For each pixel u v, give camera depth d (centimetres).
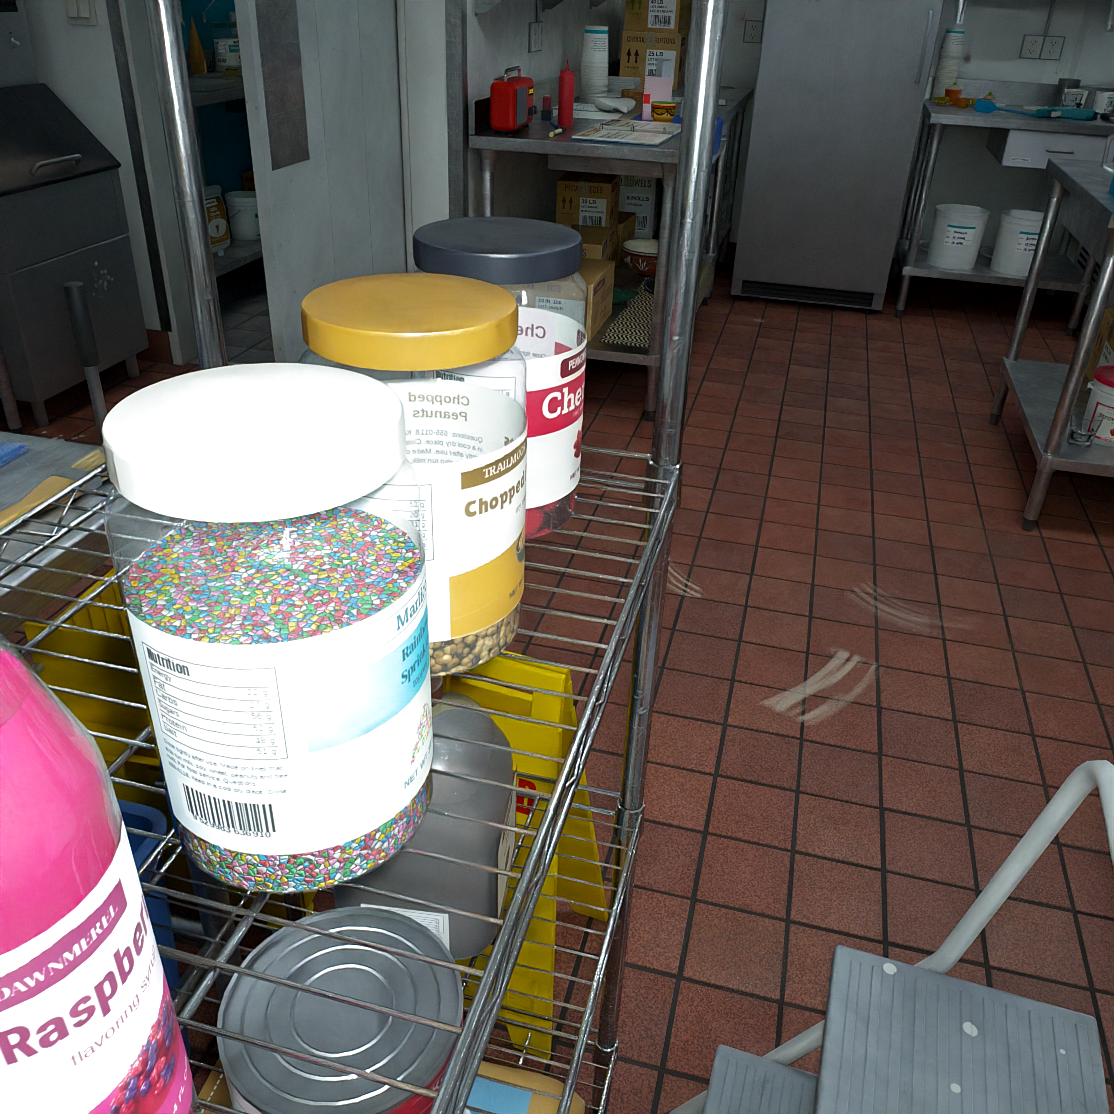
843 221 445.9
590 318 340.3
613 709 209.0
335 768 40.3
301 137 255.4
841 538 277.4
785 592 251.6
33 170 297.1
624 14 494.2
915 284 520.5
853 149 430.4
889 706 212.9
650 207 477.9
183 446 35.1
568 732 130.9
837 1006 98.2
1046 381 325.7
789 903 166.5
